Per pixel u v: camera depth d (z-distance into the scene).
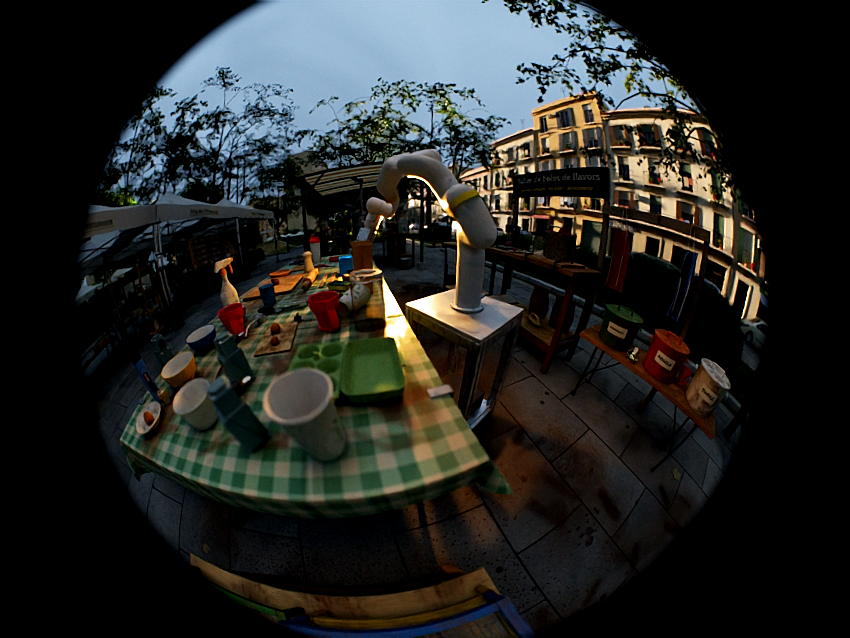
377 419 0.261
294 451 0.190
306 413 0.211
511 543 0.346
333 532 0.397
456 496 0.597
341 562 0.274
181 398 0.150
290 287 0.817
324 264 1.341
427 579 0.199
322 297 0.525
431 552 0.359
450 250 2.303
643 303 1.811
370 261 0.712
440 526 0.469
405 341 0.459
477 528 0.444
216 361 0.320
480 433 0.904
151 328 1.175
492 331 0.549
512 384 1.231
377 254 6.703
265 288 0.617
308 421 0.144
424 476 0.182
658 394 0.754
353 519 0.474
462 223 0.496
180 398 0.147
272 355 0.379
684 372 0.355
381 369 0.364
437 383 0.335
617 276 0.938
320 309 0.457
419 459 0.204
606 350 0.798
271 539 0.261
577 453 0.661
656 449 0.402
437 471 0.188
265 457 0.167
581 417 0.867
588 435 0.737
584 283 1.057
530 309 1.707
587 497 0.415
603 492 0.393
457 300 0.683
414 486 0.170
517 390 1.174
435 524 0.479
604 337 0.844
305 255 1.118
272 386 0.170
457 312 0.667
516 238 1.665
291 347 0.413
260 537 0.242
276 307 0.639
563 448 0.717
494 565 0.267
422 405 0.289
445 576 0.207
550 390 1.131
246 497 0.107
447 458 0.205
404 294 2.878
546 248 1.198
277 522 0.352
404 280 3.569
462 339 0.563
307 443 0.157
